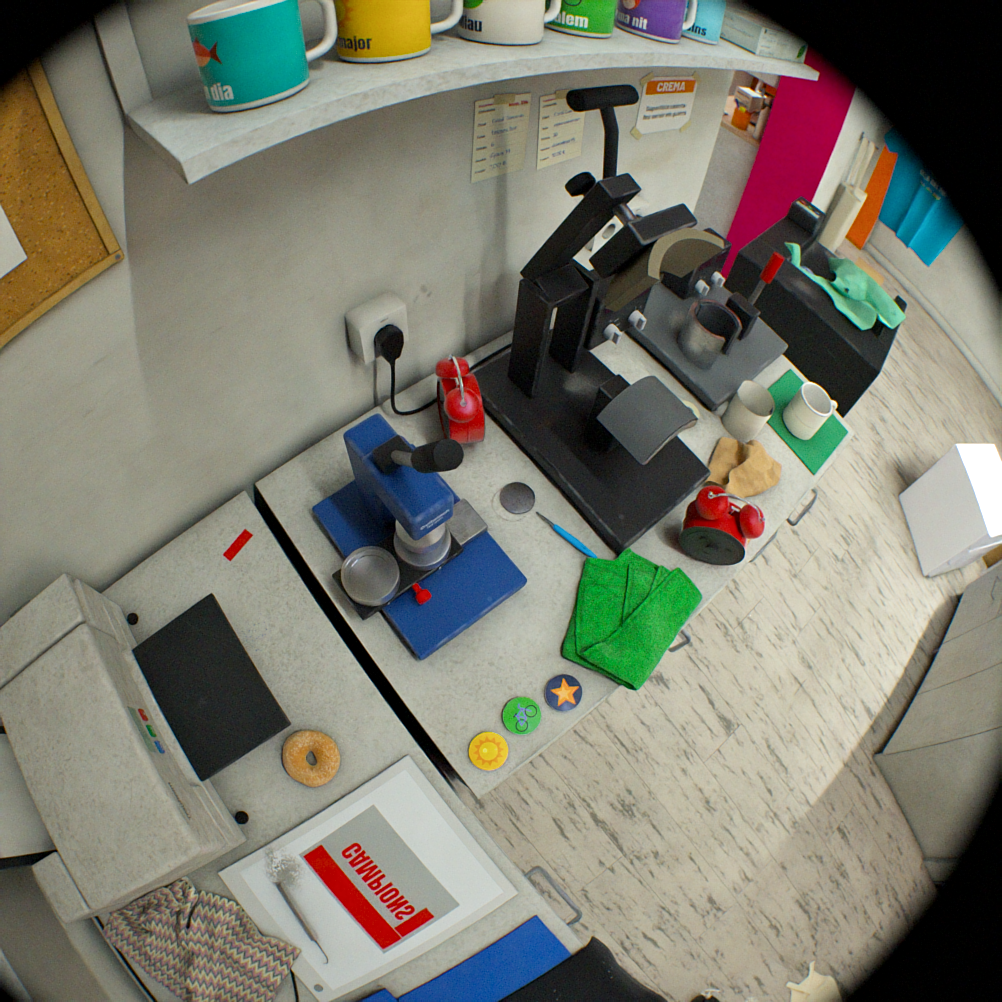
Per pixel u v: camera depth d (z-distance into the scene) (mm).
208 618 826
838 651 1676
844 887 1305
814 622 1727
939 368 2261
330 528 898
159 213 482
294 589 894
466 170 693
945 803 1122
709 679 1677
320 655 852
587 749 1615
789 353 1273
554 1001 611
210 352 699
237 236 577
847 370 1129
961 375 2257
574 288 787
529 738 794
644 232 531
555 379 992
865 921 1216
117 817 581
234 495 986
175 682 787
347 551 882
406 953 658
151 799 593
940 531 1630
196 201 501
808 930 1259
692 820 1497
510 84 581
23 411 546
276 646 858
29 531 690
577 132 724
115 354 592
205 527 941
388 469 686
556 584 886
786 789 1501
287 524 938
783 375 1048
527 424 954
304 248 657
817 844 1400
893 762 1379
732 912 1345
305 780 753
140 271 526
